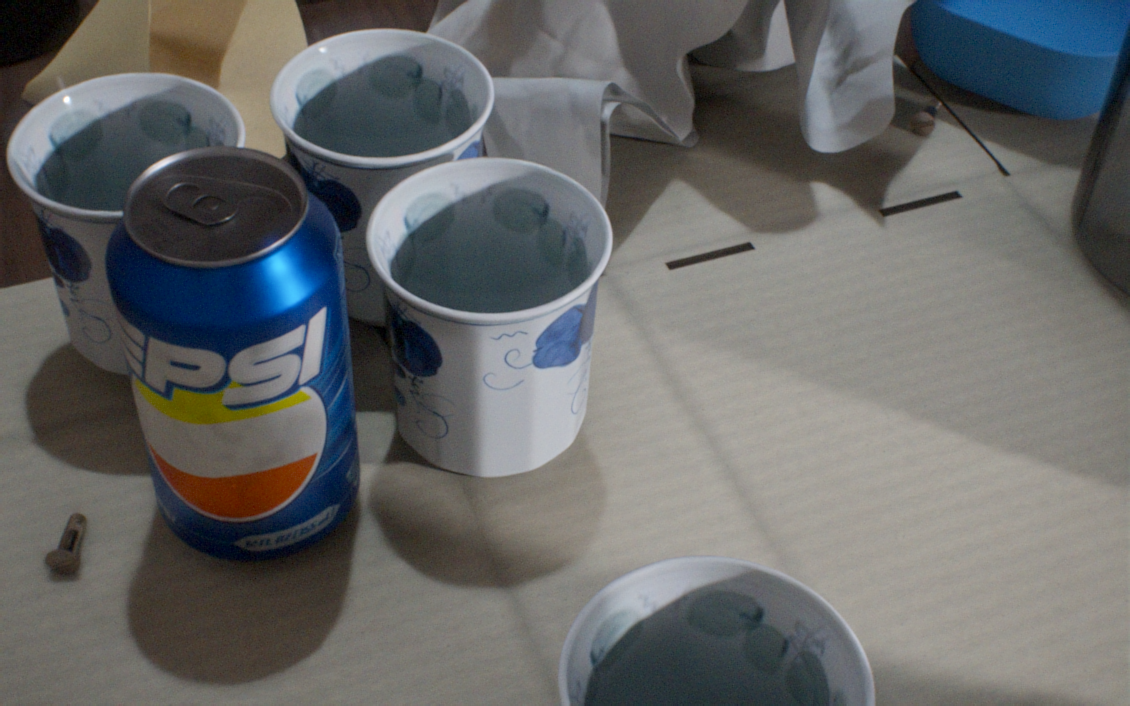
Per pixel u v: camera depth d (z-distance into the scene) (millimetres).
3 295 581
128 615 485
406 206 499
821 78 644
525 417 495
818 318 583
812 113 636
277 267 425
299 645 480
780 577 395
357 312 558
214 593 492
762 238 613
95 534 507
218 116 527
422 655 478
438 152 509
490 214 516
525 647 481
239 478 463
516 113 583
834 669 387
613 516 517
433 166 503
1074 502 526
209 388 437
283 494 473
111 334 526
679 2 620
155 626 483
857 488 528
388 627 485
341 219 529
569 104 574
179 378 437
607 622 393
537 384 486
